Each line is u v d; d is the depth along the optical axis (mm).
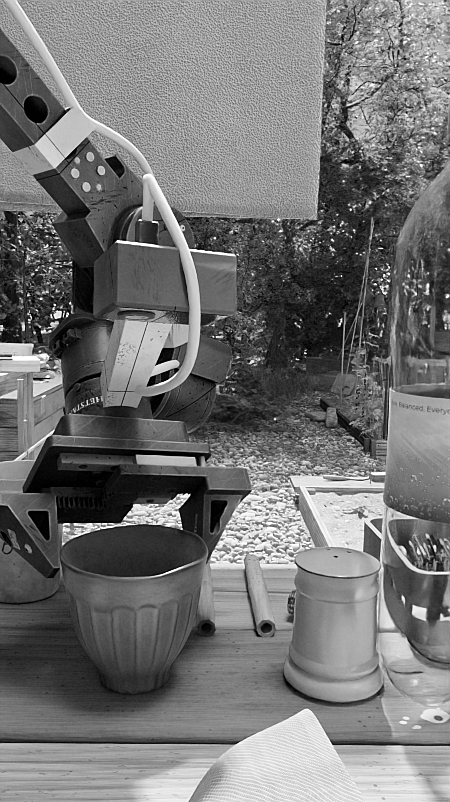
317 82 726
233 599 543
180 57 717
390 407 409
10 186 726
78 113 440
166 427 453
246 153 734
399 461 396
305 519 3288
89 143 454
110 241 472
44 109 450
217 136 730
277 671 436
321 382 8754
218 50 721
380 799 323
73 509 444
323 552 418
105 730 372
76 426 424
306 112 729
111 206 469
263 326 9589
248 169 736
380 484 3644
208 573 566
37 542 397
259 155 735
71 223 474
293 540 3035
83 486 457
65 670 432
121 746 358
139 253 349
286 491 3915
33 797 320
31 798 319
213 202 736
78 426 424
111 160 475
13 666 436
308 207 742
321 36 721
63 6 708
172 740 368
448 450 373
